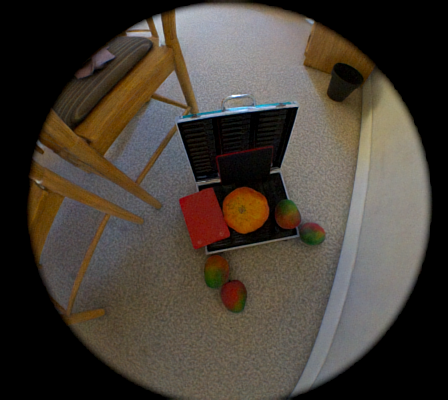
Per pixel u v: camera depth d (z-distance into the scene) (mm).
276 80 1027
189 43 1147
